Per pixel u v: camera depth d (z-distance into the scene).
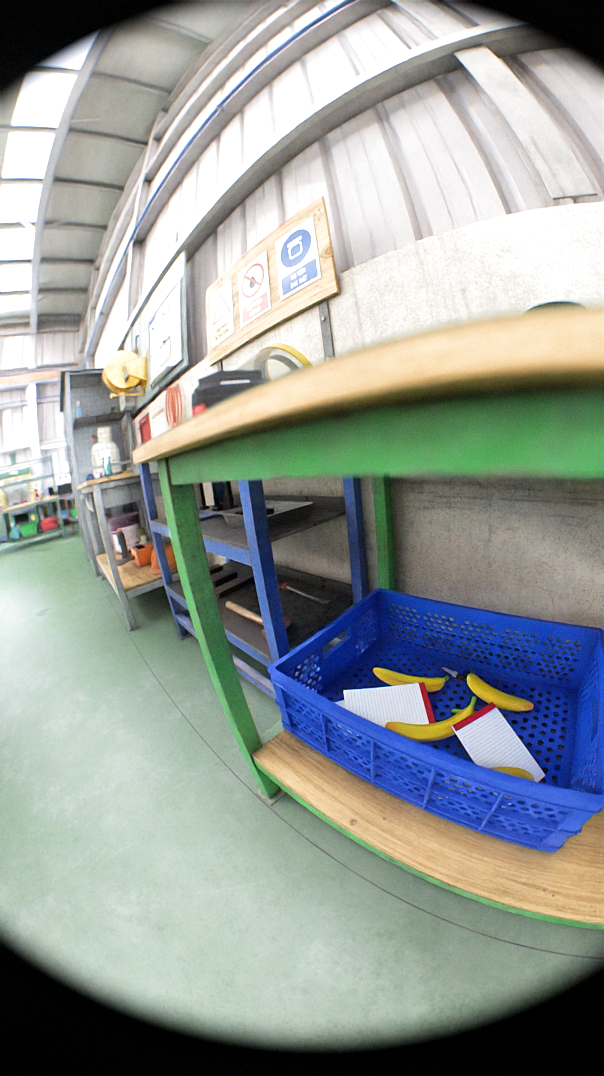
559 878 0.136
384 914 0.243
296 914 0.257
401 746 0.342
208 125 0.988
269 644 0.736
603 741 0.229
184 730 0.788
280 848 0.419
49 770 0.494
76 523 6.373
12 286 3.485
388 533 0.855
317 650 0.637
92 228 3.418
